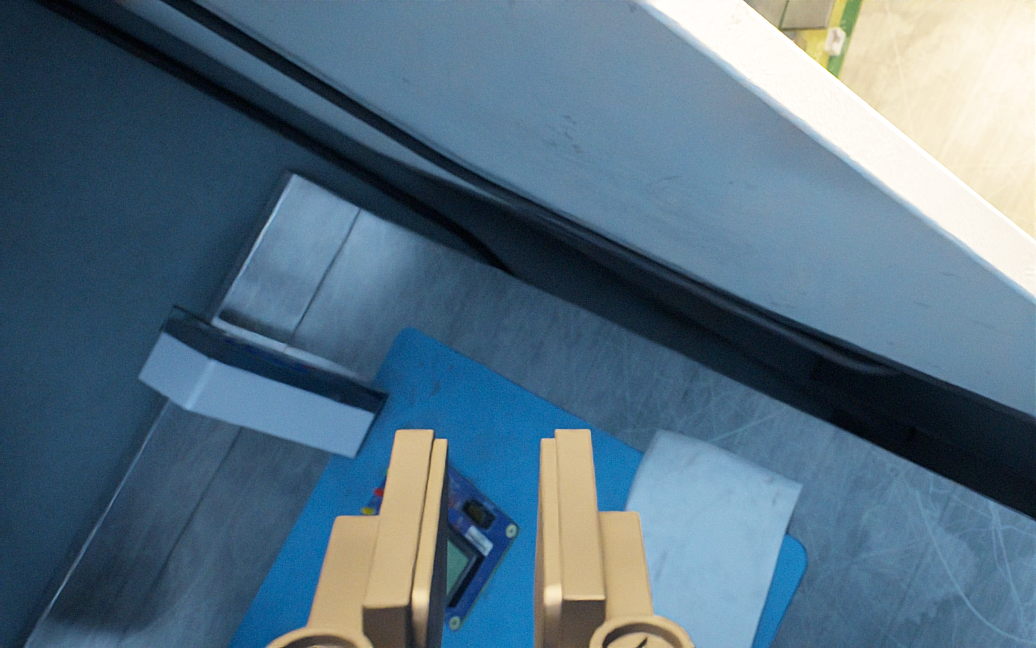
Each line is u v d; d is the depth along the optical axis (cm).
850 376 126.3
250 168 81.2
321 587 14.6
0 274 72.2
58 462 78.3
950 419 118.5
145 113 75.2
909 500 55.6
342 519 15.9
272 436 82.9
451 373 75.1
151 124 75.6
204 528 83.3
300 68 54.2
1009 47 58.7
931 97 60.2
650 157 35.6
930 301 36.5
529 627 64.9
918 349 48.3
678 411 64.6
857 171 25.7
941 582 53.4
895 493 56.1
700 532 60.9
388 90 49.7
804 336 60.9
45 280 74.1
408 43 36.9
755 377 133.8
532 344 72.4
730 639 57.8
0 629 79.3
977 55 59.6
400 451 16.0
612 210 52.3
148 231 77.6
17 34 69.0
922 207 26.9
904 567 54.6
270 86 74.6
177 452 82.0
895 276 35.2
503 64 32.8
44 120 71.3
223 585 80.1
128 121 74.6
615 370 68.1
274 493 80.6
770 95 23.7
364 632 13.3
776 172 29.4
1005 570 52.1
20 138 70.7
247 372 69.7
